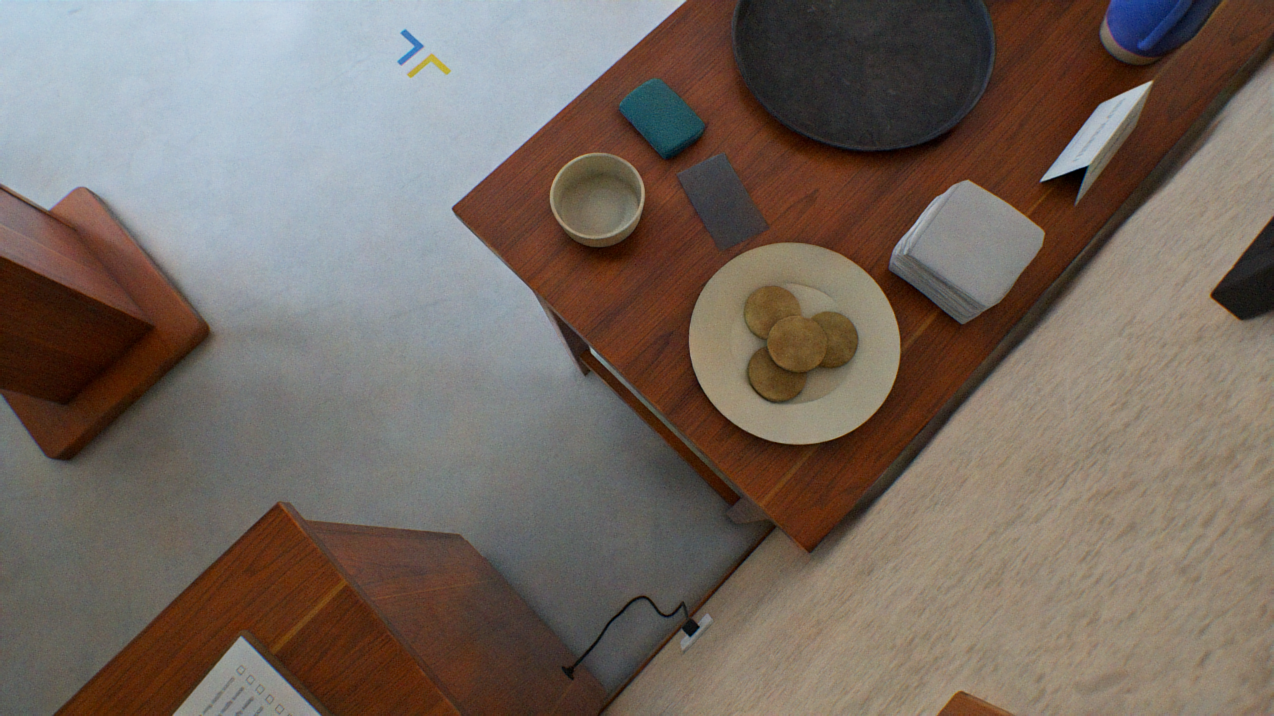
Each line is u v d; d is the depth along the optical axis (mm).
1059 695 256
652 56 1005
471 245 1880
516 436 1749
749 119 974
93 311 1624
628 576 1657
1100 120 920
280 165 1963
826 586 711
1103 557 307
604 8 2048
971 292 835
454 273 1862
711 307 894
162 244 1917
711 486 1538
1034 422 557
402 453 1750
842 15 1005
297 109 2005
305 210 1925
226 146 1985
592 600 1647
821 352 863
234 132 1995
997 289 833
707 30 1012
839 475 851
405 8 2076
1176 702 206
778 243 907
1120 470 361
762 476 854
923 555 527
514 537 1689
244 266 1891
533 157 972
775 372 868
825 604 656
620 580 1656
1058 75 974
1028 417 582
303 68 2039
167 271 1897
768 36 1001
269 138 1986
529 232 945
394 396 1786
